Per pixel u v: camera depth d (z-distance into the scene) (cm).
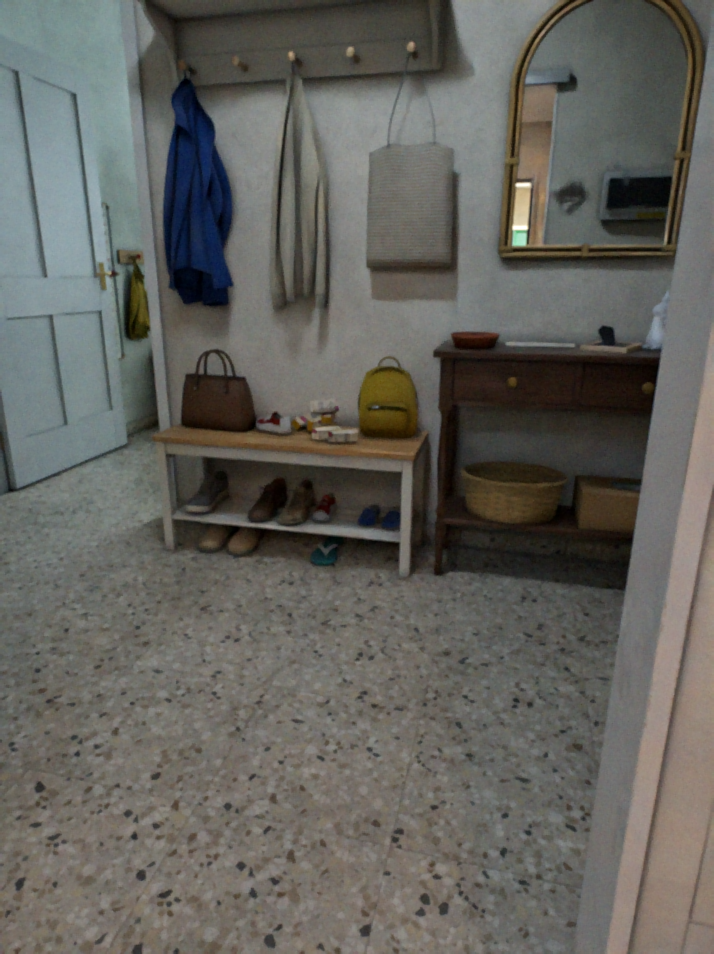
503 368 200.7
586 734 150.0
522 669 174.4
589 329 219.4
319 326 242.3
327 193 227.3
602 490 211.3
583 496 209.3
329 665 175.7
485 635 190.6
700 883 42.8
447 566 235.3
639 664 42.3
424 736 149.0
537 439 234.7
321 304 231.1
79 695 162.9
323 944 103.0
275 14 213.2
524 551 247.5
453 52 205.1
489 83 205.1
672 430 38.6
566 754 143.7
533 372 198.9
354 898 110.5
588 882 54.9
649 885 44.0
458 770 138.9
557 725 152.9
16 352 308.2
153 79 230.4
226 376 235.6
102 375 371.8
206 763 140.6
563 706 159.6
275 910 108.4
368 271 231.8
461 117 209.9
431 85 209.3
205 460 267.4
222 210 235.3
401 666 175.4
